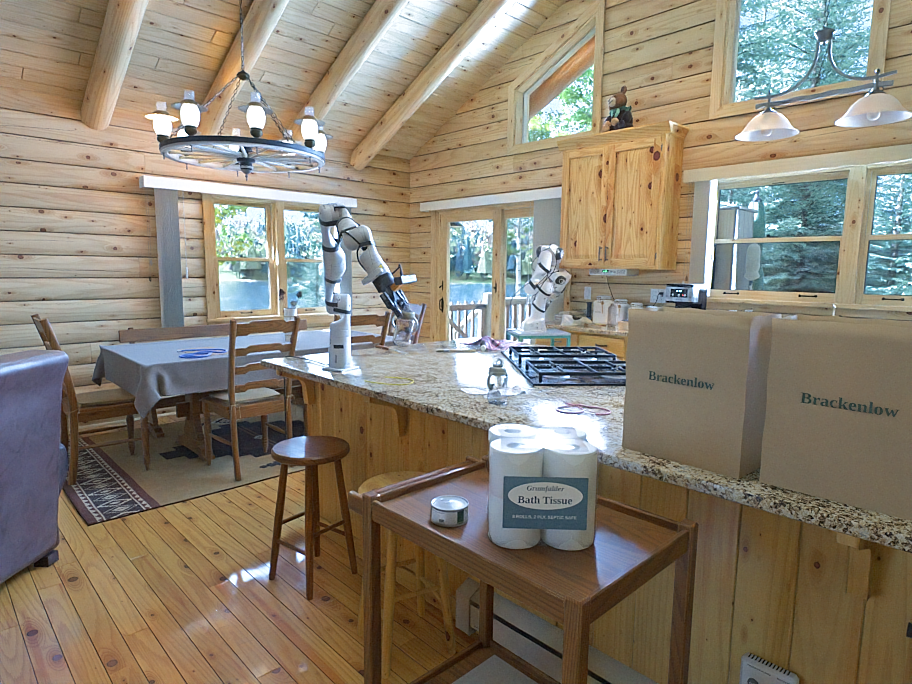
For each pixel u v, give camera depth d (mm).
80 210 4661
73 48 4124
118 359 3895
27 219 4413
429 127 6400
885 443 1084
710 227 4314
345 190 6328
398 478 2109
